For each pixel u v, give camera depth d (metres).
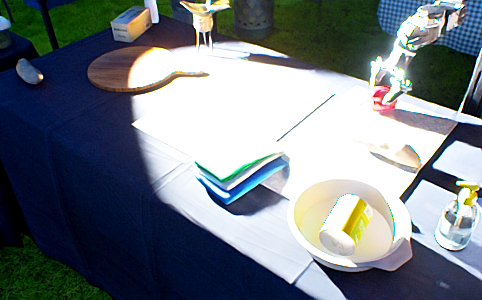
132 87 1.440
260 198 1.059
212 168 1.103
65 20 3.780
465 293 0.848
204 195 1.072
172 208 1.046
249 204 1.045
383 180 1.089
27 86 1.495
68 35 3.508
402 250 0.857
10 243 1.855
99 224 1.362
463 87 2.808
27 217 1.752
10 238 1.834
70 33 3.560
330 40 3.347
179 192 1.082
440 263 0.903
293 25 3.544
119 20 1.712
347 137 1.177
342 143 1.205
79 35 3.546
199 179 1.097
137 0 4.098
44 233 1.735
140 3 4.016
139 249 1.254
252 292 0.970
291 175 1.112
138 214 1.146
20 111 1.382
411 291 0.854
